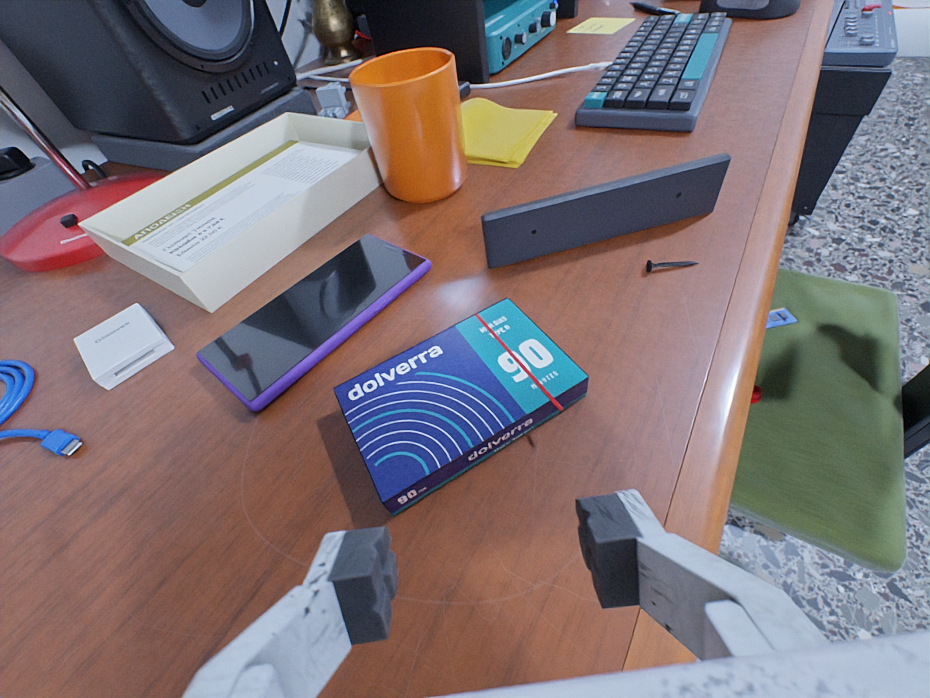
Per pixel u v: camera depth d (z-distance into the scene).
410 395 0.205
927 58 2.059
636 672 0.052
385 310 0.274
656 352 0.221
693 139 0.365
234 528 0.190
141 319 0.283
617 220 0.278
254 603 0.168
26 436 0.242
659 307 0.242
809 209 1.285
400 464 0.182
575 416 0.203
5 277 0.376
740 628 0.062
